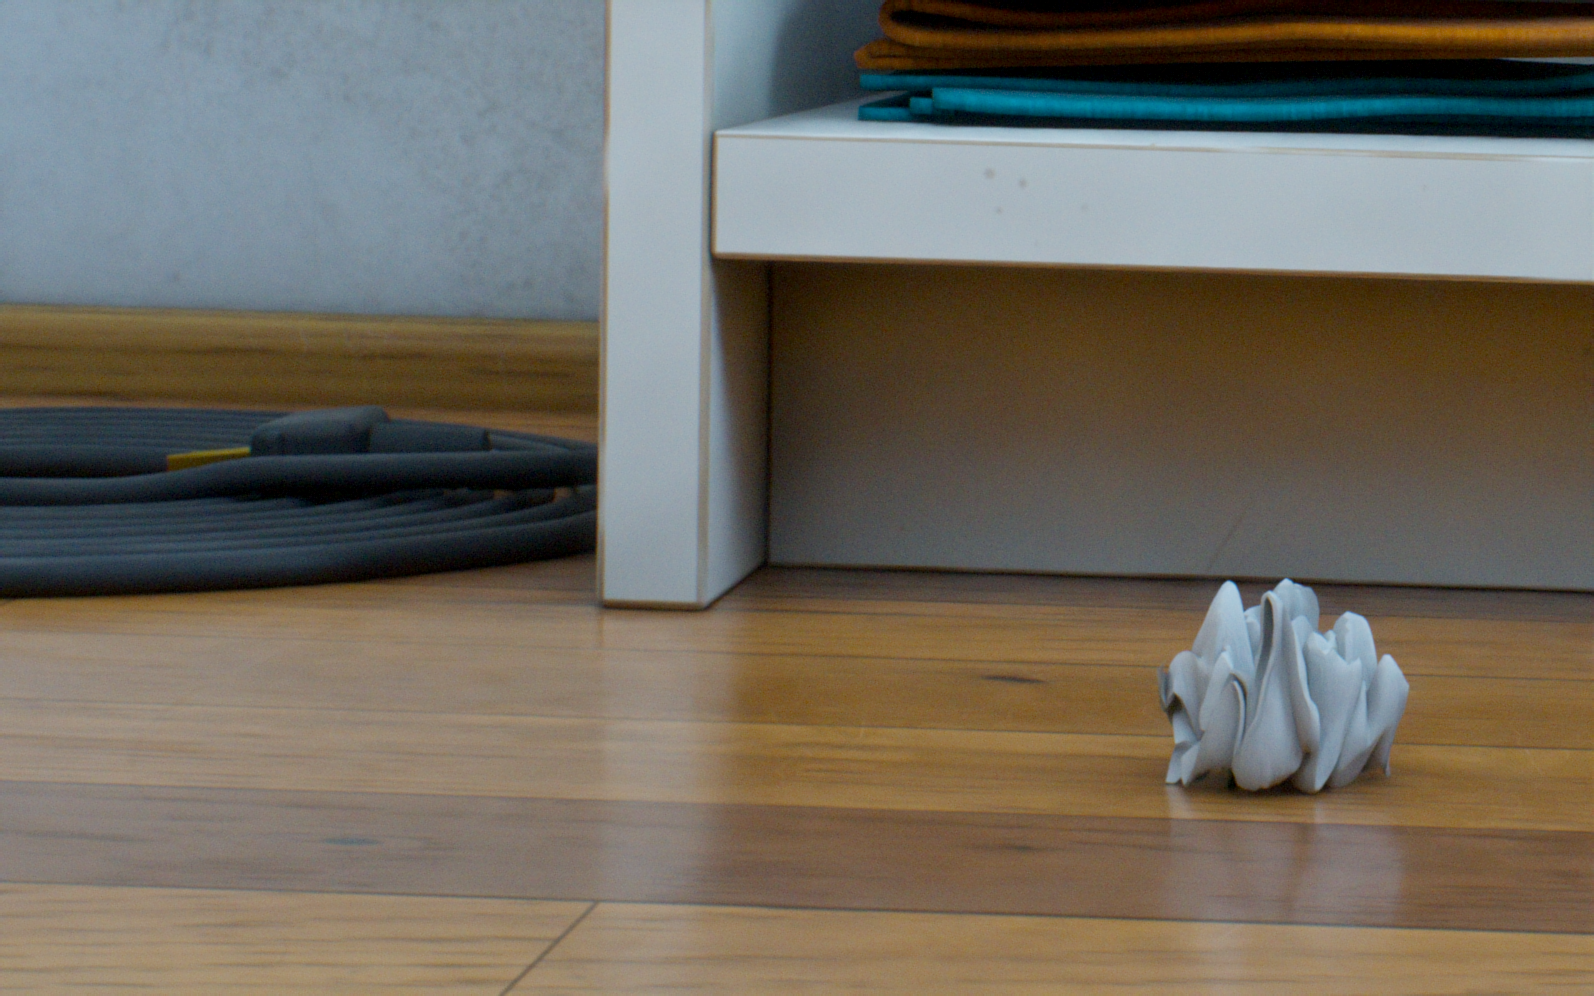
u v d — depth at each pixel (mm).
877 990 470
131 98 1006
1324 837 555
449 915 499
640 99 714
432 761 587
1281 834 556
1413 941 500
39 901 500
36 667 649
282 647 672
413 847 534
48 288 1008
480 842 538
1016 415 766
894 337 766
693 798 568
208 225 1007
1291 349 765
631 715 624
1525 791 588
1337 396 765
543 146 1005
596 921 498
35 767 575
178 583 720
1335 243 713
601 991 466
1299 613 600
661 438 716
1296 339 765
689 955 483
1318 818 567
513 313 1006
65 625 686
